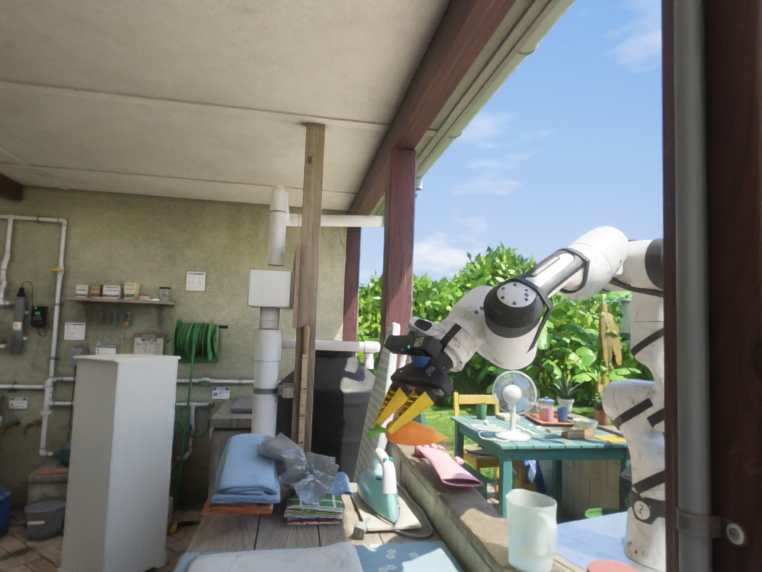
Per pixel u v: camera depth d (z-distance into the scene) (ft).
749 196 1.430
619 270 3.396
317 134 7.548
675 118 1.614
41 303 11.765
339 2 4.784
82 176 10.953
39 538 9.720
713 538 1.494
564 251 3.026
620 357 24.786
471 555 3.323
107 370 8.140
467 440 20.144
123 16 5.125
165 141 8.646
